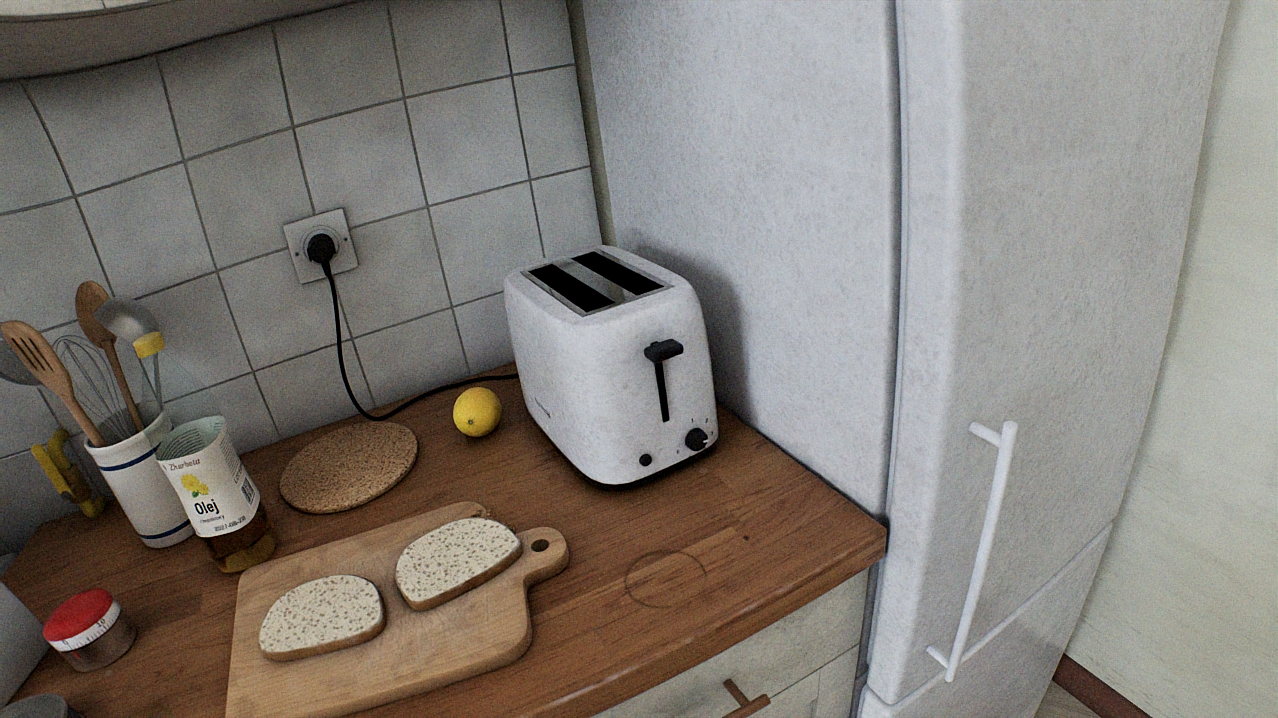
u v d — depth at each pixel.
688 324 0.657
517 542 0.595
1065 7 0.417
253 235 0.766
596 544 0.625
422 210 0.866
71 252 0.650
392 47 0.771
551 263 0.793
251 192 0.747
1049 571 0.779
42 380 0.555
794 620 0.602
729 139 0.640
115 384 0.726
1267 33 0.634
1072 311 0.557
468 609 0.539
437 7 0.778
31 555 0.659
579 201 0.971
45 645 0.518
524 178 0.919
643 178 0.835
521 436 0.813
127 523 0.706
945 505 0.551
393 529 0.645
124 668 0.496
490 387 0.938
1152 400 0.918
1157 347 0.722
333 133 0.774
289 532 0.678
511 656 0.499
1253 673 0.848
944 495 0.543
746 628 0.539
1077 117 0.466
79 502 0.694
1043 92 0.433
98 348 0.701
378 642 0.508
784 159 0.574
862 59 0.452
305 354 0.853
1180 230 0.652
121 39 0.497
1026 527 0.673
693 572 0.577
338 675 0.475
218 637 0.533
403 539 0.630
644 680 0.501
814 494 0.650
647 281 0.711
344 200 0.811
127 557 0.644
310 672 0.477
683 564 0.588
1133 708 1.052
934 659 0.681
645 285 0.719
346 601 0.537
